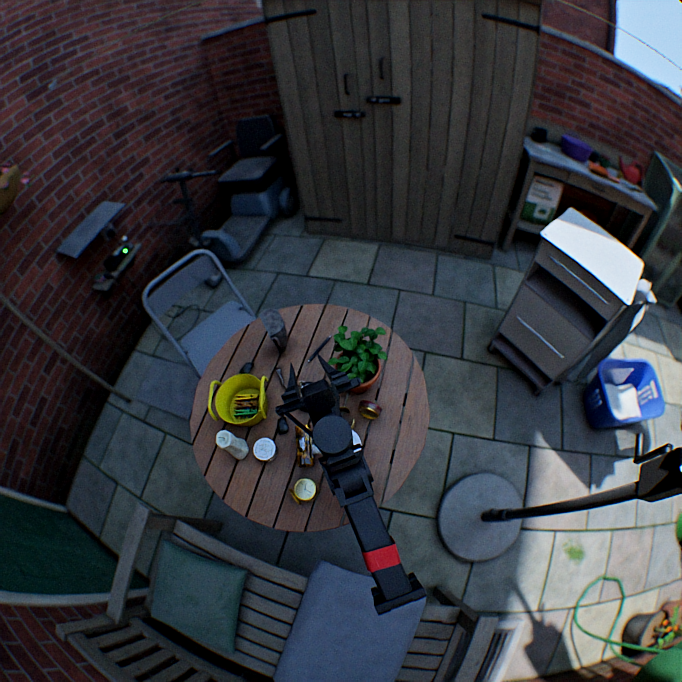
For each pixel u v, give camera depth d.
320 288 2.051
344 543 1.211
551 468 1.252
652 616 0.420
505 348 1.538
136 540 0.714
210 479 0.740
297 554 1.195
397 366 0.875
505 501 1.157
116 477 1.431
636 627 0.466
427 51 0.983
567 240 0.910
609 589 0.774
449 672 0.737
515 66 0.872
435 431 1.459
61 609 0.434
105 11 0.523
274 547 1.219
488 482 1.228
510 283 1.935
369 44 1.031
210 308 2.066
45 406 1.220
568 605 0.815
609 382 1.388
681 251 1.178
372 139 1.563
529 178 1.531
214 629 0.633
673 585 0.540
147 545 1.212
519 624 0.780
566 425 1.357
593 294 0.867
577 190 1.768
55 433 1.293
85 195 1.223
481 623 0.521
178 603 0.674
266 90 1.867
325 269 2.148
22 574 0.426
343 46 1.064
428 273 2.040
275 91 1.869
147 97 1.309
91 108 0.963
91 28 0.550
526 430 1.387
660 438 1.146
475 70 0.989
